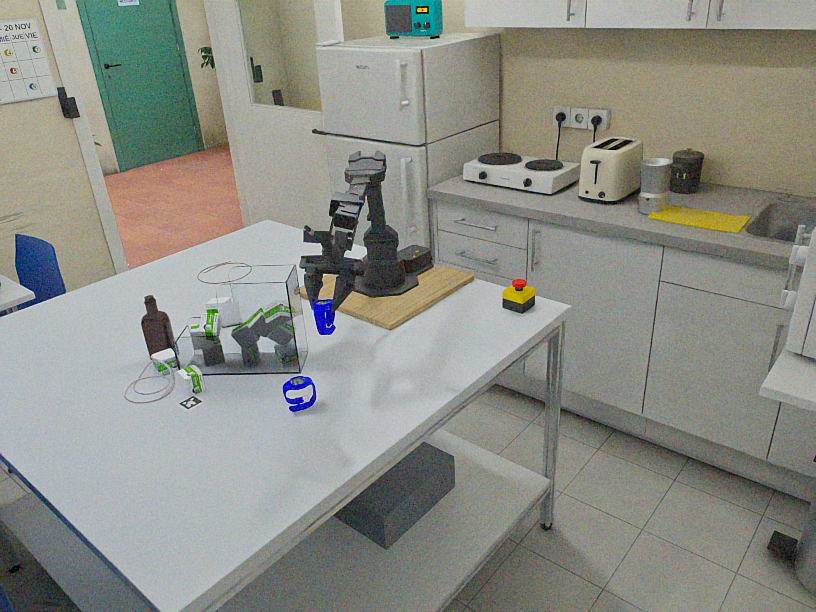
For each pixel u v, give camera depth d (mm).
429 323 1822
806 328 1271
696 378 2316
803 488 2290
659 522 2246
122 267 3404
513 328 1773
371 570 1844
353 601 1756
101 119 6576
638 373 2459
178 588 1068
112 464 1355
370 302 1916
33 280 2867
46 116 2954
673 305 2265
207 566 1106
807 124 2312
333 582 1815
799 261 1266
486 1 2543
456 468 2201
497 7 2523
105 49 6438
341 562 1875
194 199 5872
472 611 1974
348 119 2841
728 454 2424
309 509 1212
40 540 2010
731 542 2154
